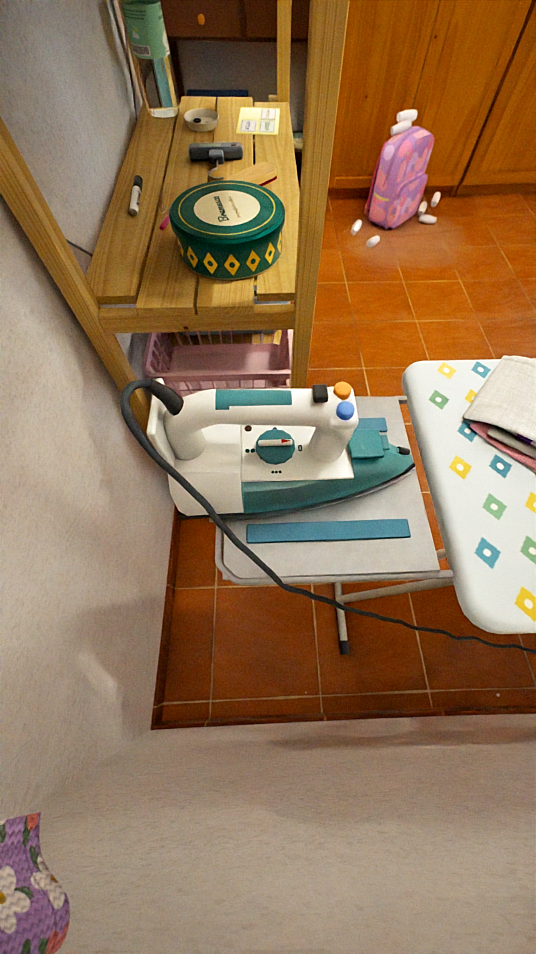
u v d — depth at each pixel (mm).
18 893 215
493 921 262
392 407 475
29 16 564
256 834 390
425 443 442
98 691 691
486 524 387
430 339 1796
